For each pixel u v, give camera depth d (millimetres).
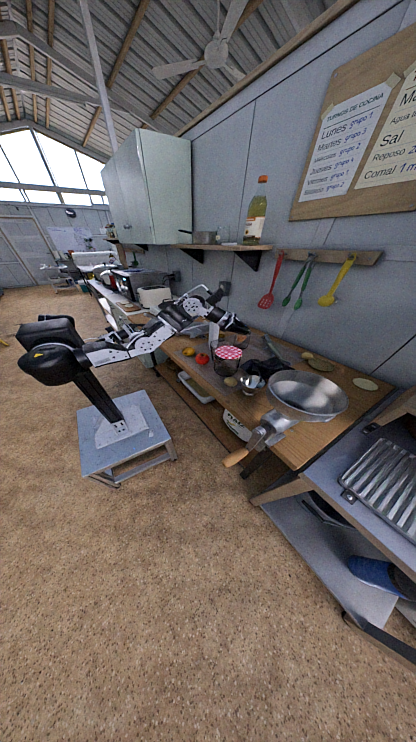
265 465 1174
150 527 927
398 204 524
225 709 567
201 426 1424
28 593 758
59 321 519
